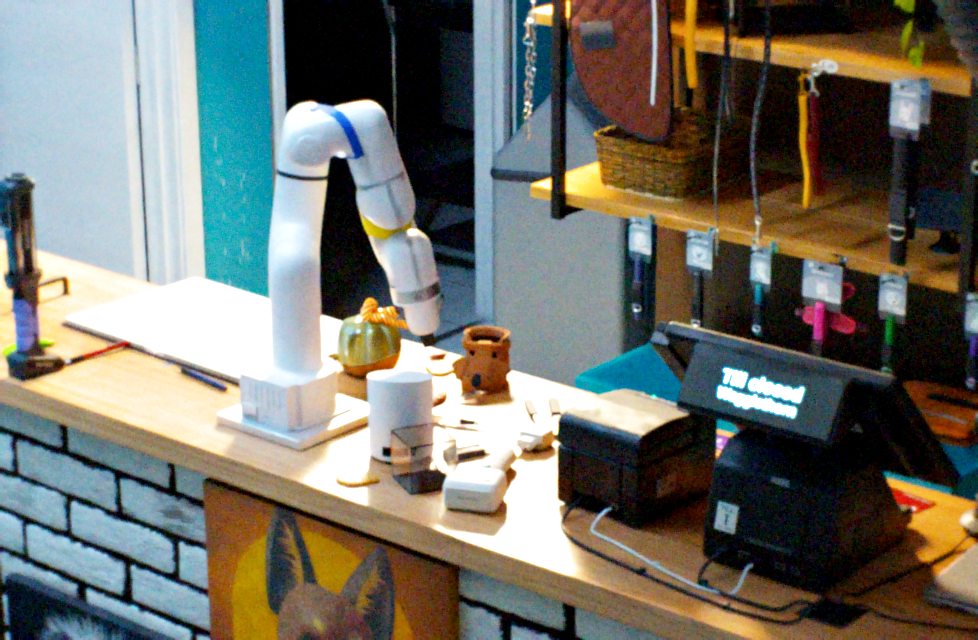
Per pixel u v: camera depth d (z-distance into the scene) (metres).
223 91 6.015
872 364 5.403
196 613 3.880
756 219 4.799
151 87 5.913
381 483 3.570
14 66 6.141
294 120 3.659
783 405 3.123
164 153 5.963
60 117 6.090
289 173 3.776
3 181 3.900
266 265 6.268
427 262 3.713
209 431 3.772
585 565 3.293
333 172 8.712
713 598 3.192
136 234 6.059
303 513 3.619
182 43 5.852
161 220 6.018
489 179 6.986
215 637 3.824
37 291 3.975
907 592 3.206
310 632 3.668
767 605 3.157
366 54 9.459
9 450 4.102
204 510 3.760
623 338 6.472
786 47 4.770
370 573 3.544
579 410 3.452
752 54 4.784
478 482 3.453
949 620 3.126
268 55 6.150
